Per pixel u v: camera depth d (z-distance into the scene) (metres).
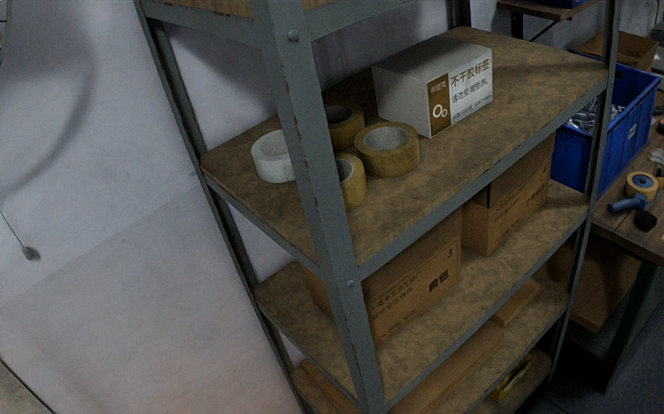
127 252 1.039
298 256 0.803
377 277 0.969
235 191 0.917
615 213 1.458
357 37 1.203
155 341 1.186
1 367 0.910
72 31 0.778
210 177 0.998
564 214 1.315
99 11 0.795
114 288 1.052
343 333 0.821
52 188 0.872
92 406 1.130
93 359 1.083
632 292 1.482
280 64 0.511
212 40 0.967
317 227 0.665
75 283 0.981
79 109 0.848
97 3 0.786
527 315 1.576
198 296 1.220
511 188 1.179
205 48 0.965
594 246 2.151
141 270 1.081
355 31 1.191
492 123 0.952
